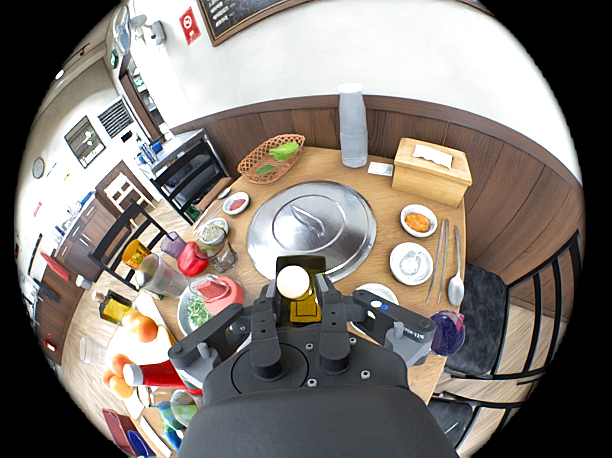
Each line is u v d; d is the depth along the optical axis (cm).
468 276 47.1
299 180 58.4
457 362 31.7
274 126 76.5
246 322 10.2
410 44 25.9
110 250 179.3
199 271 40.7
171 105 102.8
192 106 92.6
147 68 76.0
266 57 48.8
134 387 22.1
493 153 31.7
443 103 33.2
